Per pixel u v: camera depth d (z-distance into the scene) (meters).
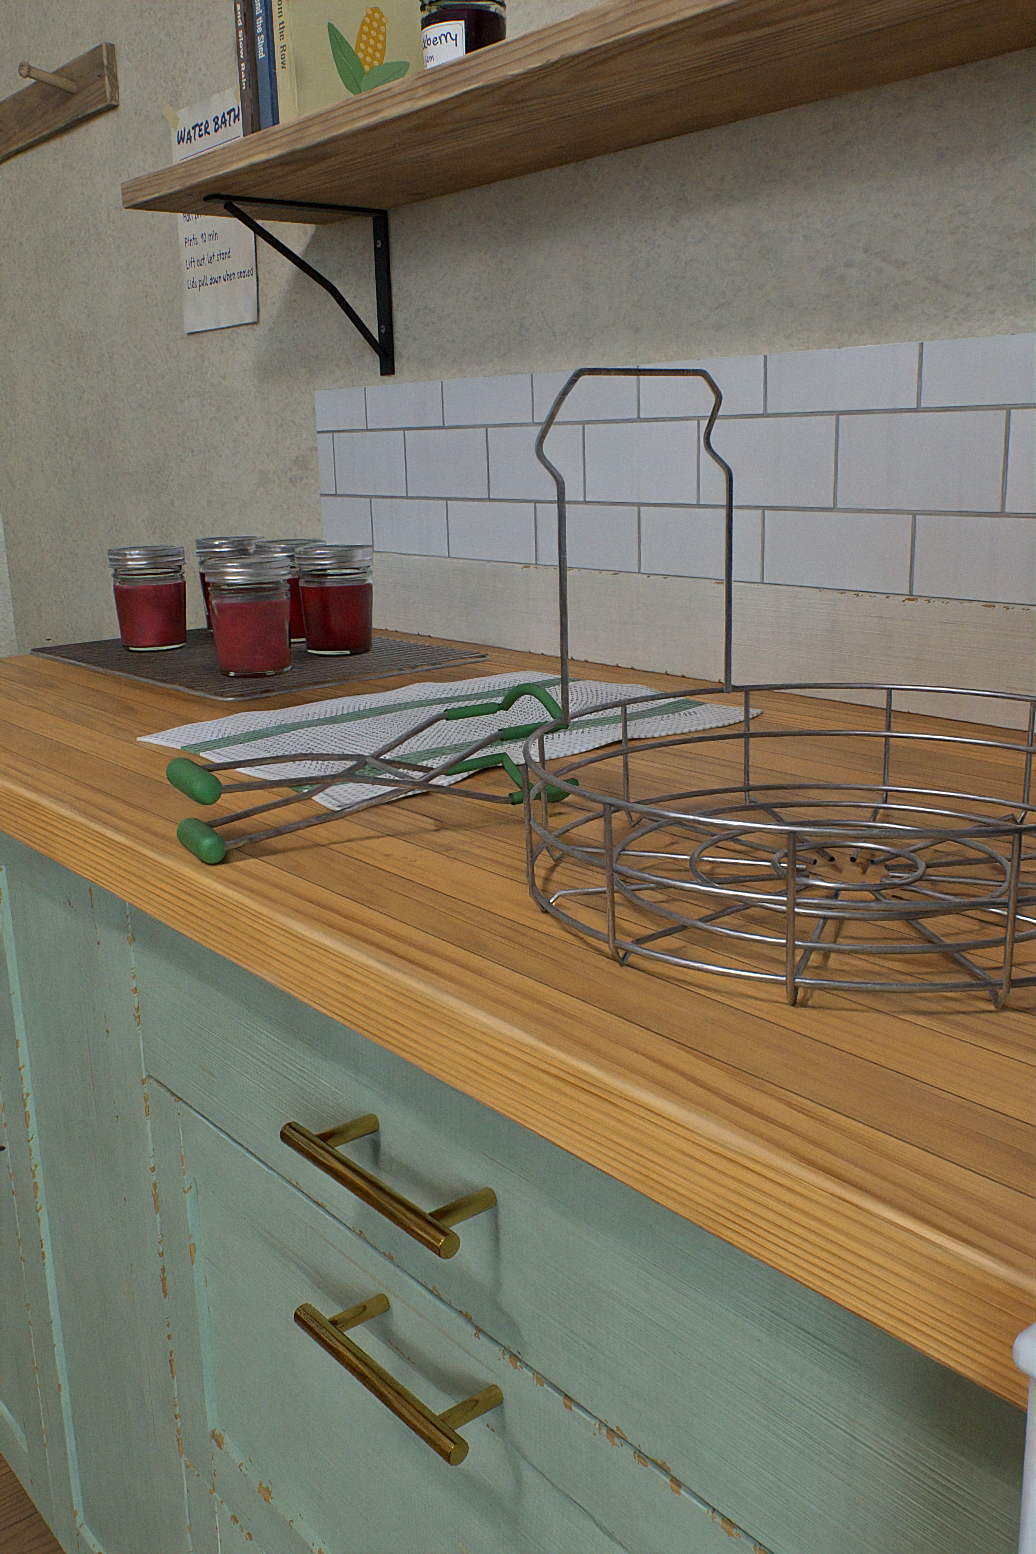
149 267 1.990
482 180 1.366
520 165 1.296
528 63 0.959
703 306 1.203
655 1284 0.551
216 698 1.158
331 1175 0.658
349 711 1.148
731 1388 0.526
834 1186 0.415
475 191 1.410
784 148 1.109
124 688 1.298
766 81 1.008
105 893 0.945
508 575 1.446
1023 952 0.592
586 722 1.078
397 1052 0.598
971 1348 0.383
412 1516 0.767
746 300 1.165
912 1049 0.503
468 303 1.449
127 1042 0.961
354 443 1.649
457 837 0.785
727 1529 0.543
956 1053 0.499
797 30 0.881
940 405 1.034
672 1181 0.470
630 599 1.310
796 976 0.536
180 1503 1.041
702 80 1.000
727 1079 0.484
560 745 0.993
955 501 1.038
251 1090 0.816
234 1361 0.930
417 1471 0.753
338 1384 0.812
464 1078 0.560
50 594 2.506
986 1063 0.490
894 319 1.058
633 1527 0.592
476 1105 0.630
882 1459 0.472
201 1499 1.003
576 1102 0.505
